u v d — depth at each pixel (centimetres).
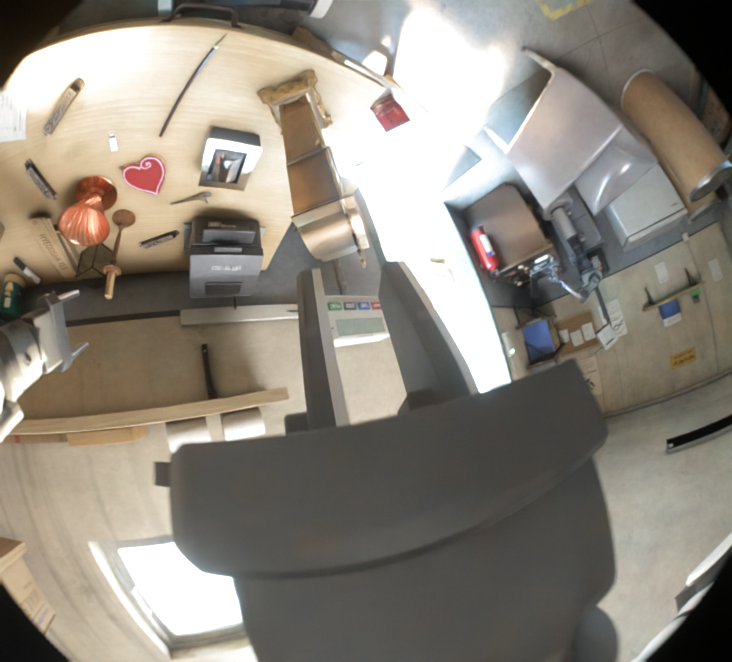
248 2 20.3
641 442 107.5
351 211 18.6
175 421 40.7
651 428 110.2
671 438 71.9
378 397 87.9
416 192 172.2
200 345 59.0
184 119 21.6
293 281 82.3
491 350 172.1
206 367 52.4
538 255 159.5
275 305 74.2
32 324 12.1
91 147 14.9
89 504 25.9
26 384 10.0
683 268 94.9
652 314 141.6
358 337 76.1
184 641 20.9
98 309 42.4
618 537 51.3
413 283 8.1
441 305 309.6
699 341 82.5
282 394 49.3
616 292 180.7
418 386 7.2
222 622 33.8
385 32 49.8
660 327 132.9
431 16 39.5
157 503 38.7
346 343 77.4
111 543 27.4
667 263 114.3
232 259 46.4
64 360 18.4
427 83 79.3
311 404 5.2
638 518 50.1
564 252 231.0
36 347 12.1
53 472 21.5
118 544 28.8
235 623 35.8
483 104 90.8
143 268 50.2
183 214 40.8
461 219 203.9
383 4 34.8
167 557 37.0
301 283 8.0
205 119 23.5
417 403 6.1
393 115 54.4
